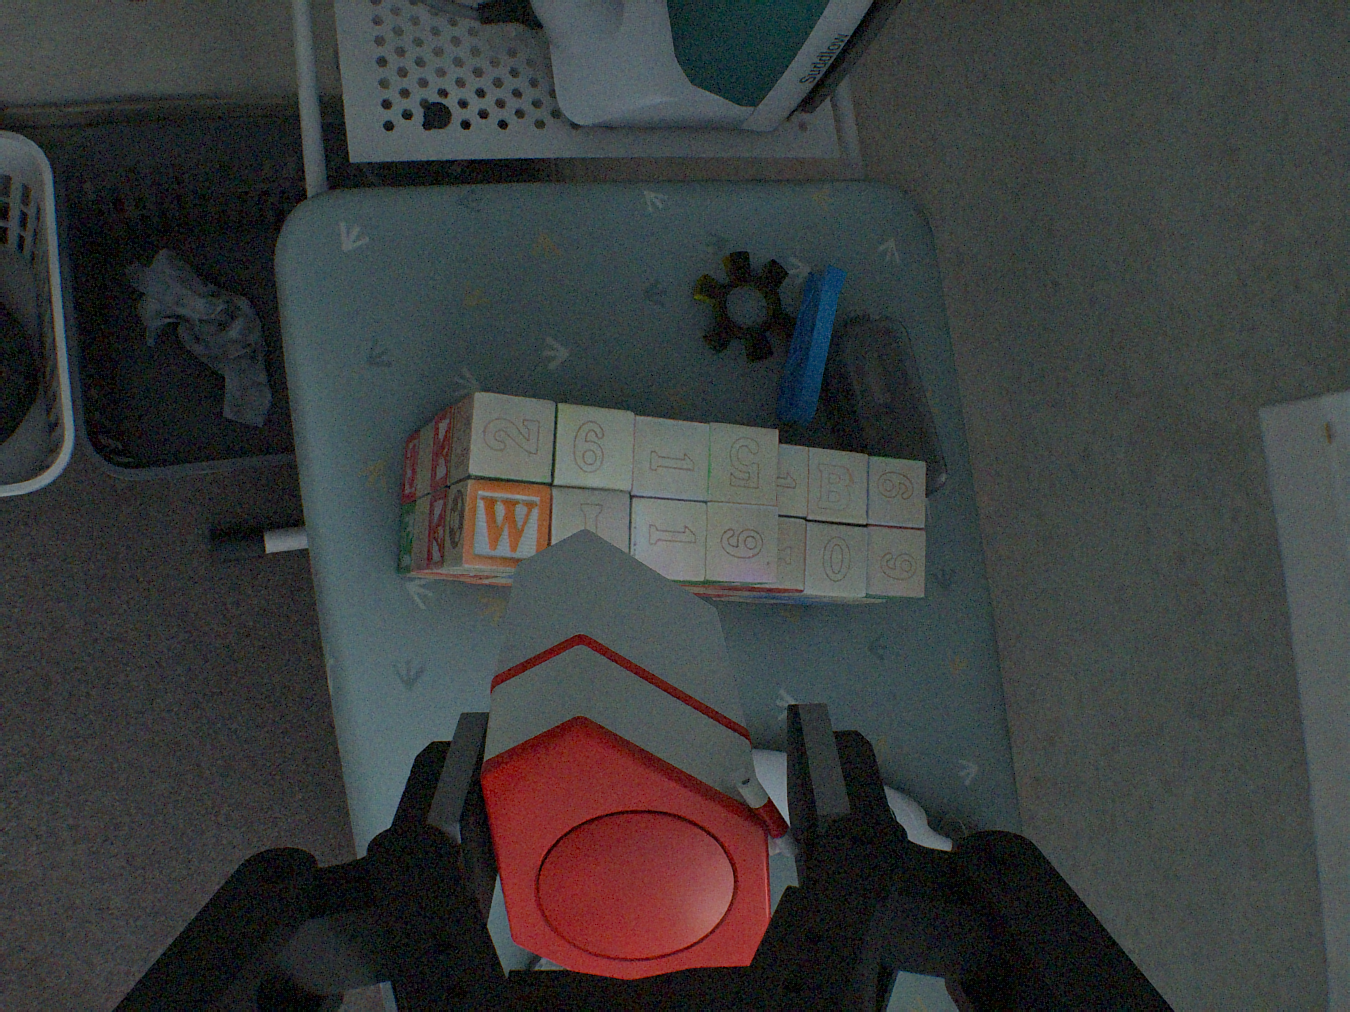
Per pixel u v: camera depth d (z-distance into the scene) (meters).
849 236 0.650
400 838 0.174
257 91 1.133
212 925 0.157
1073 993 0.142
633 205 0.599
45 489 1.231
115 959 1.214
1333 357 0.486
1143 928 0.626
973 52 0.665
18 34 0.917
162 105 1.102
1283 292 0.505
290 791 1.311
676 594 0.248
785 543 0.513
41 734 1.207
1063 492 0.649
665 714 0.202
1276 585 0.528
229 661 1.297
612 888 0.193
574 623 0.210
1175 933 0.605
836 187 0.651
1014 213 0.655
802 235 0.638
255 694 1.305
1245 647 0.547
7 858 1.179
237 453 1.316
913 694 0.641
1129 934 0.636
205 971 0.148
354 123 0.566
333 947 0.169
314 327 0.529
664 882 0.194
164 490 1.284
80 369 1.041
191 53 1.024
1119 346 0.598
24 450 1.221
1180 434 0.569
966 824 0.624
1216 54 0.517
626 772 0.186
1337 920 0.295
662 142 0.633
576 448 0.446
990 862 0.168
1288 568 0.300
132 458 1.267
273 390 1.339
